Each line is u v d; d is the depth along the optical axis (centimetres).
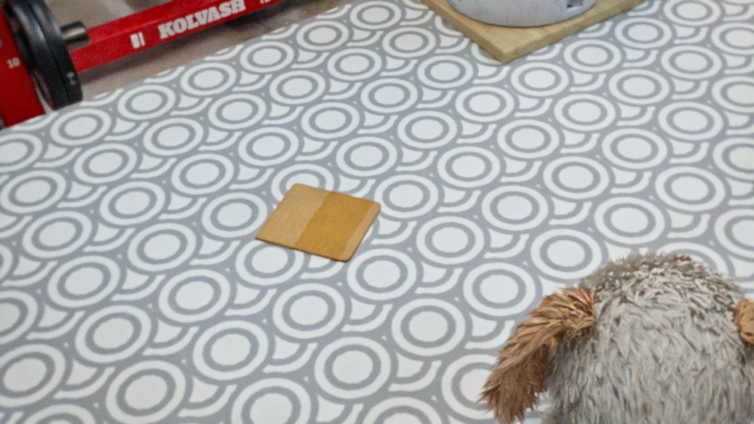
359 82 110.0
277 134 103.8
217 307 86.0
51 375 81.6
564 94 106.1
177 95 110.0
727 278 60.3
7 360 83.1
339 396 78.2
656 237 89.4
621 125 101.6
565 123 102.4
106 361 82.3
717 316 56.6
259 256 90.4
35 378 81.5
